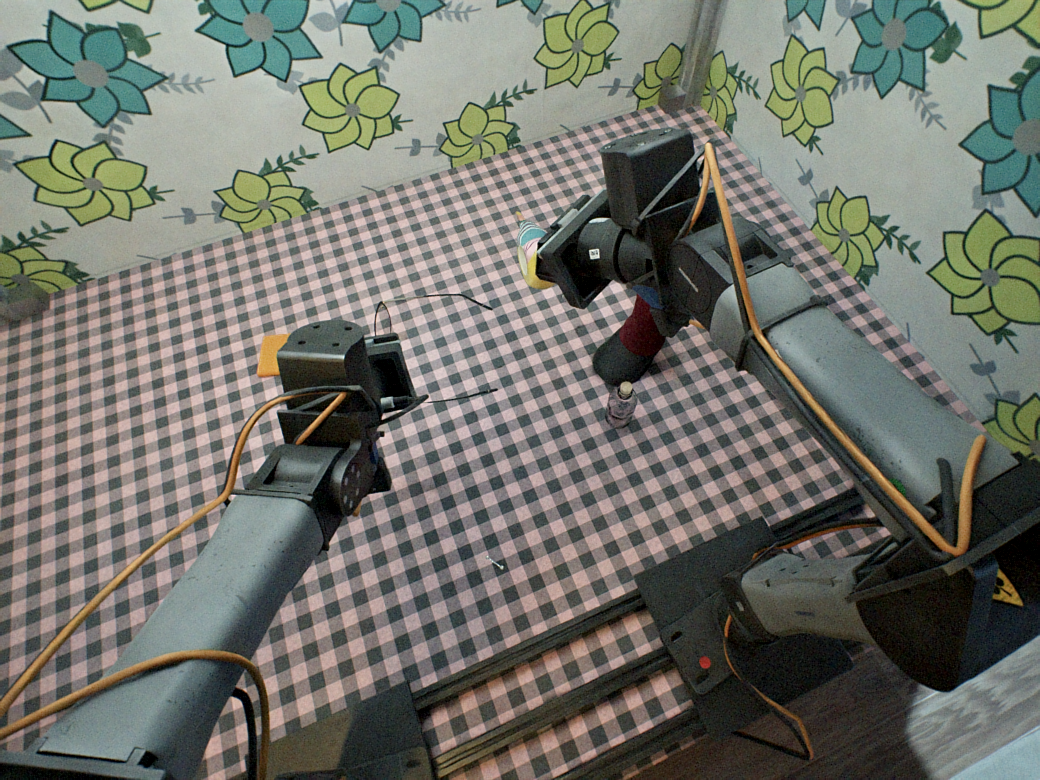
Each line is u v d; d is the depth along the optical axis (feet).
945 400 2.638
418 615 2.256
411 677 2.152
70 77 2.315
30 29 2.140
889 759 4.079
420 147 3.262
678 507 2.434
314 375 1.434
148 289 3.089
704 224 1.400
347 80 2.775
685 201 1.360
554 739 2.044
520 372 2.774
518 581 2.307
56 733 0.814
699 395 2.686
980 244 2.281
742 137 3.414
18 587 2.353
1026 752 4.063
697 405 2.662
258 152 2.900
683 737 1.980
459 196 3.358
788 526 2.328
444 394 2.728
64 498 2.532
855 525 1.428
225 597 1.036
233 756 2.047
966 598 0.817
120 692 0.875
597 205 1.730
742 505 2.430
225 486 1.257
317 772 1.566
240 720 2.100
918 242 2.544
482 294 3.008
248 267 3.143
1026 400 2.336
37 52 2.206
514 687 2.126
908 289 2.685
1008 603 0.929
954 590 0.833
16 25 2.114
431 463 2.562
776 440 2.567
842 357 1.050
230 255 3.189
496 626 2.229
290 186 3.136
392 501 2.482
